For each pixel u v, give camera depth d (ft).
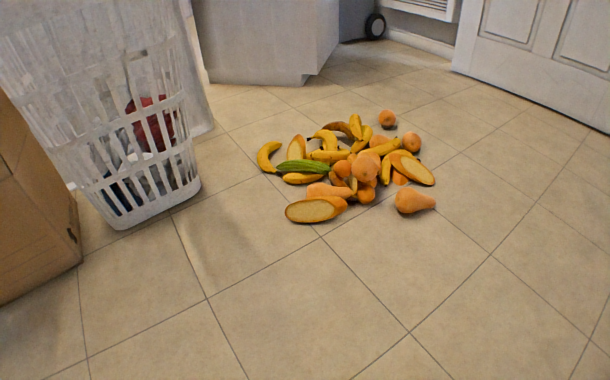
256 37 4.142
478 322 1.735
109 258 2.289
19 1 1.061
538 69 3.743
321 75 4.863
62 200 2.372
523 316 1.709
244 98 4.349
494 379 1.448
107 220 2.382
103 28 2.652
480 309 1.801
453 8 4.568
